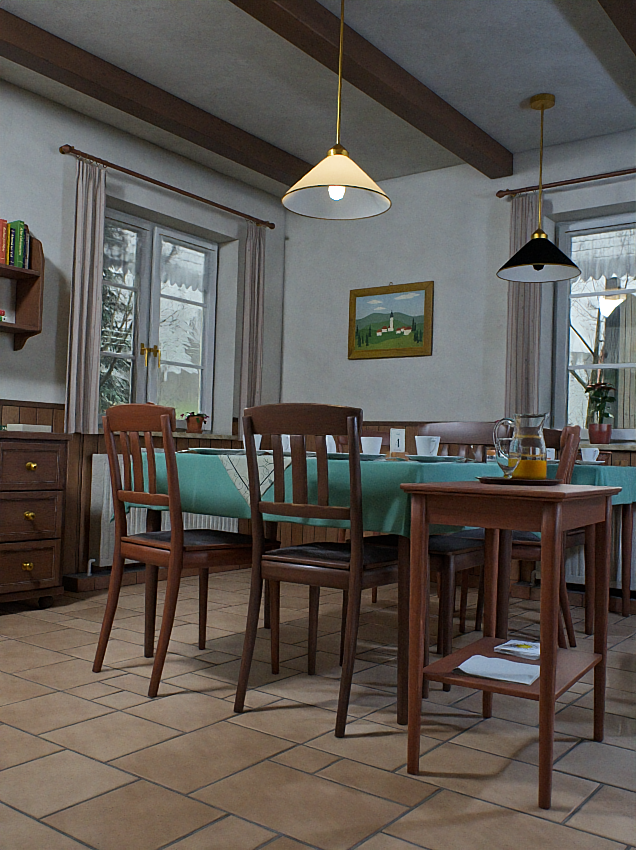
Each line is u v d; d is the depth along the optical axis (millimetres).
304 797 1801
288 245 5722
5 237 3806
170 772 1916
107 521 4342
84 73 3648
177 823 1657
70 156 4296
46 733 2147
